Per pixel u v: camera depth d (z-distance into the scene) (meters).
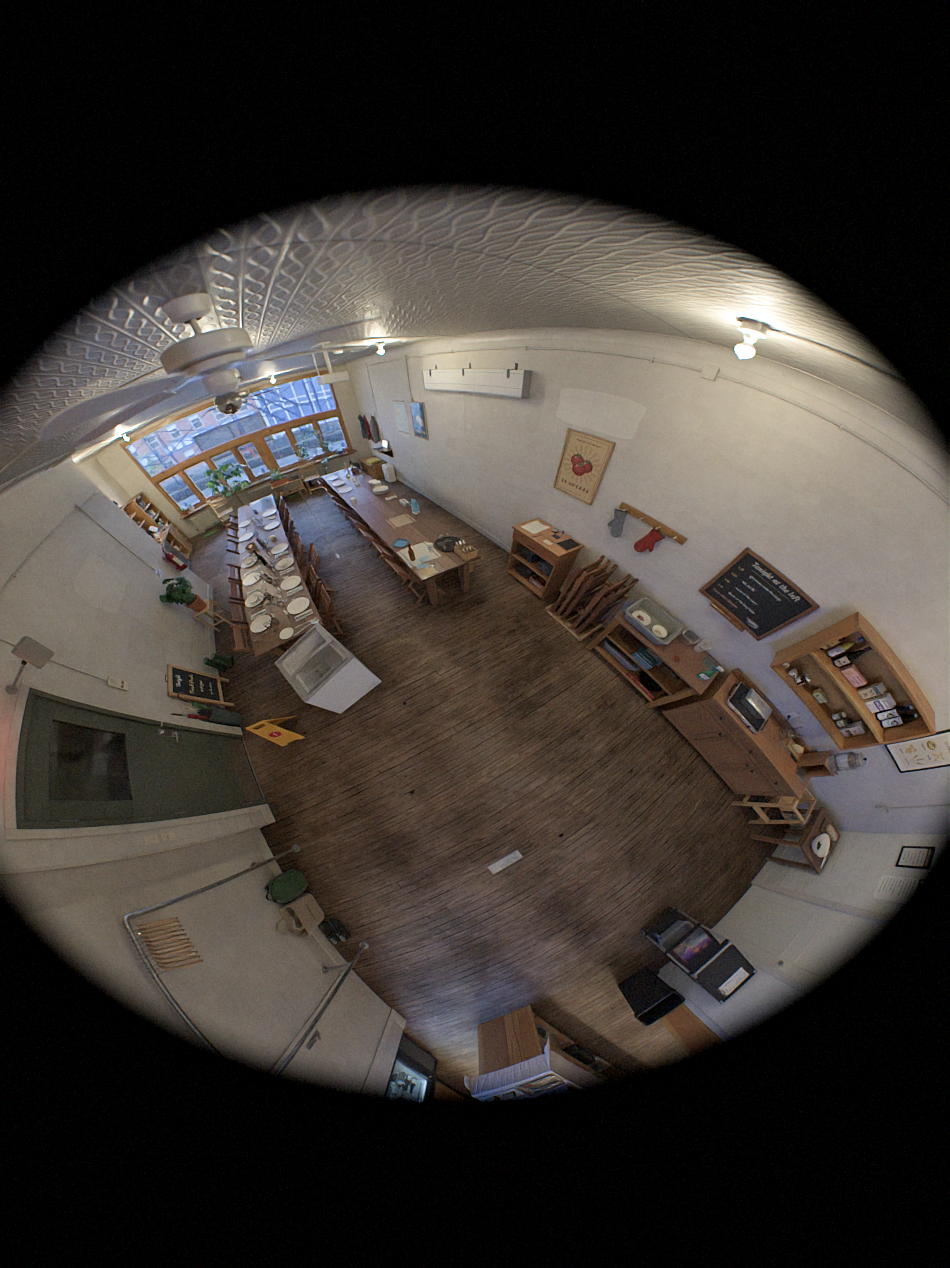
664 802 2.043
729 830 1.743
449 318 0.970
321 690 2.075
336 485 4.296
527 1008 0.856
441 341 1.901
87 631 1.278
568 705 2.694
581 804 2.125
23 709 0.525
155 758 1.325
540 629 3.245
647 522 1.916
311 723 2.630
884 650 0.632
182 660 2.415
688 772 2.181
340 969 1.093
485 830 2.040
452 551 3.012
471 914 1.575
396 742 2.525
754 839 1.559
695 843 1.743
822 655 1.046
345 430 5.247
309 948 1.137
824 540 0.840
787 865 1.165
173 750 1.537
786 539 1.059
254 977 0.597
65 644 1.031
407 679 2.912
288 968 0.829
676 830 1.860
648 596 2.399
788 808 1.378
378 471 5.816
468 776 2.330
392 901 1.645
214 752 1.972
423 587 3.688
